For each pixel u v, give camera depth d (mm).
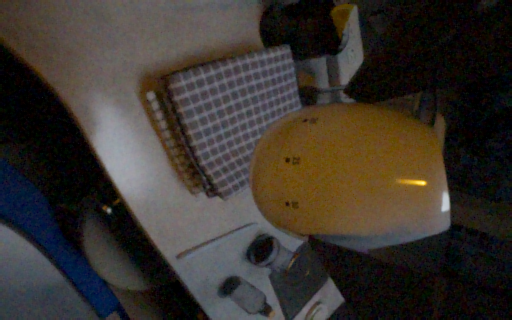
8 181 586
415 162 69
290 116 98
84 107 236
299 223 92
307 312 703
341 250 64
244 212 431
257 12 332
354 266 57
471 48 66
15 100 708
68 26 217
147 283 674
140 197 308
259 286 521
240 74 279
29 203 615
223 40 316
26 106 718
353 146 75
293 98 338
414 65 76
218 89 270
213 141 288
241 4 312
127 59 248
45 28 212
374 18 1748
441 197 68
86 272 769
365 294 51
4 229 238
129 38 243
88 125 244
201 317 595
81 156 841
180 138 285
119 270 608
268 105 314
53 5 213
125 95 261
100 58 232
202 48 301
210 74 259
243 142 312
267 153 95
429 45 64
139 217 315
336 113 84
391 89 85
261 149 99
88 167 871
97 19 226
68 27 217
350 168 74
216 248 413
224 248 425
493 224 2988
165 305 1281
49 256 276
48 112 742
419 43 64
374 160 72
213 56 315
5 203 594
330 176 77
